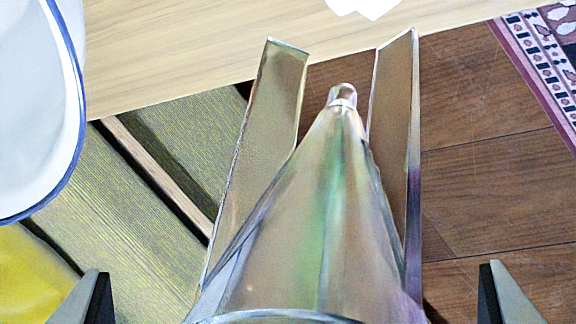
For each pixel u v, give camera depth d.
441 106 1.951
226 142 1.936
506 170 2.007
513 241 2.131
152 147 1.816
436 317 2.372
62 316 0.221
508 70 1.847
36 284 1.652
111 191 1.671
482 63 1.854
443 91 1.925
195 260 1.768
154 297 1.741
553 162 1.956
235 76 0.693
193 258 1.766
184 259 1.753
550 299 2.215
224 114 1.942
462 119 1.956
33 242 1.653
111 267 1.715
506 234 2.124
